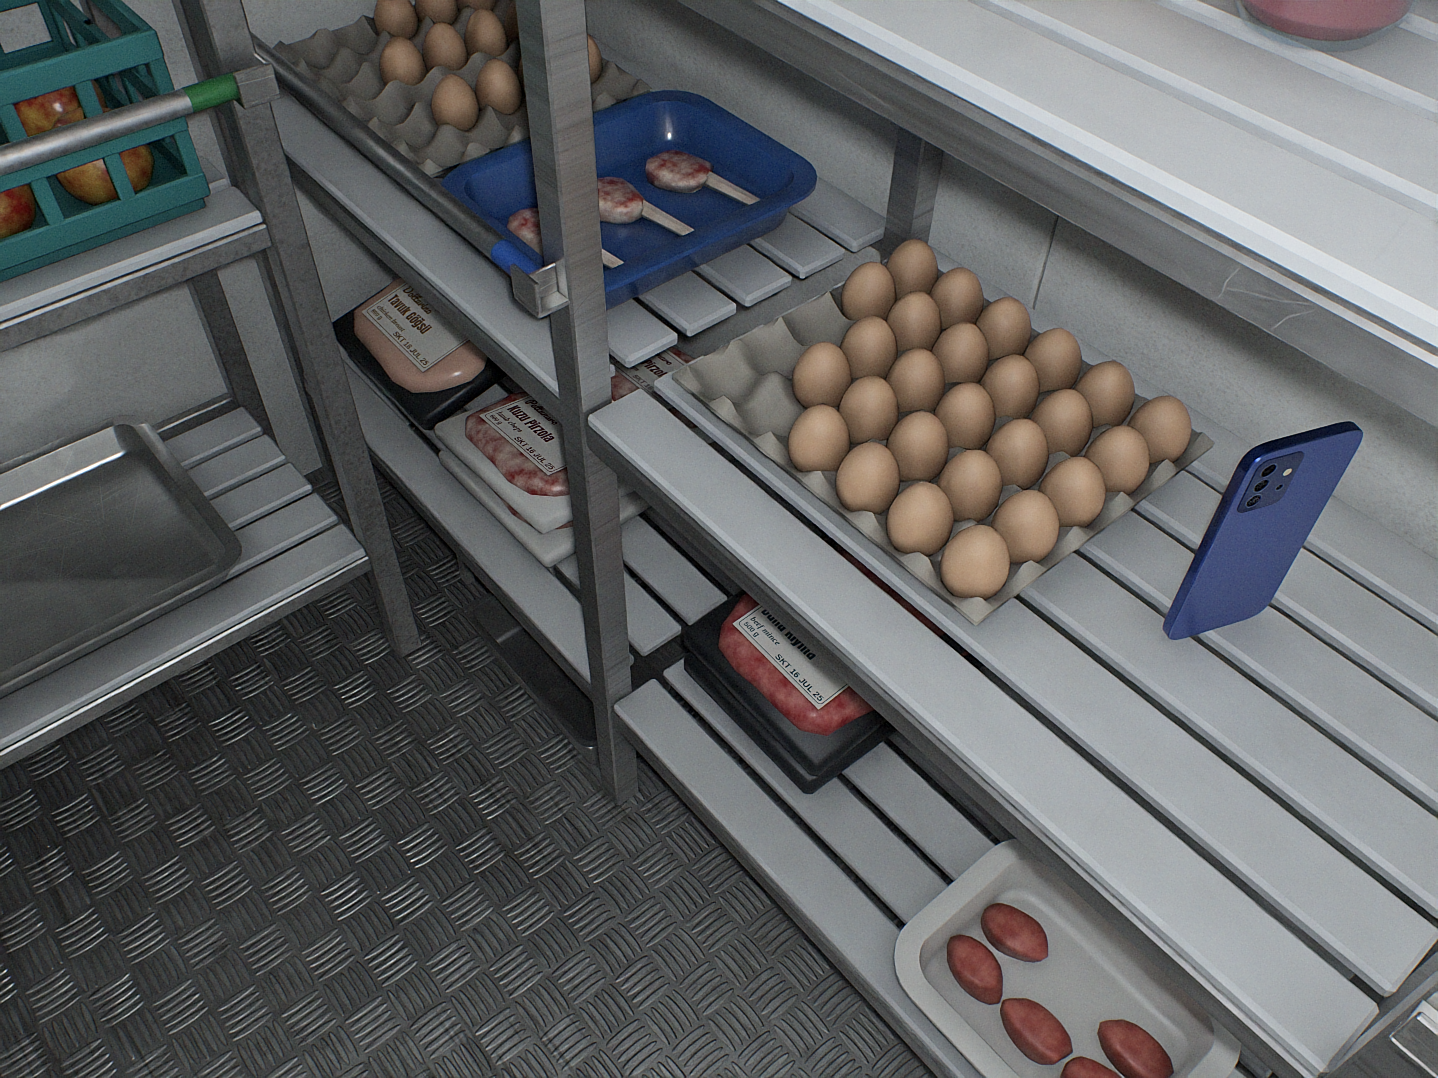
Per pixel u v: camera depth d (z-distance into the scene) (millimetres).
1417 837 672
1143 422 830
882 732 1135
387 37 1219
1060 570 799
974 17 496
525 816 1314
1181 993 954
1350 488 856
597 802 1327
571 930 1229
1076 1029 969
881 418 834
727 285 1005
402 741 1375
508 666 1412
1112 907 659
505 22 1230
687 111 1115
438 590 1524
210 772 1343
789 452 831
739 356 903
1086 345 957
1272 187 414
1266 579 742
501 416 1334
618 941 1222
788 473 855
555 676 1438
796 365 871
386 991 1184
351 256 1499
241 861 1273
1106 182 437
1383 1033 536
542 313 803
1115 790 688
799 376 864
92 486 1356
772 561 799
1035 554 770
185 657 1221
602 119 1089
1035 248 976
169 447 1402
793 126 1135
